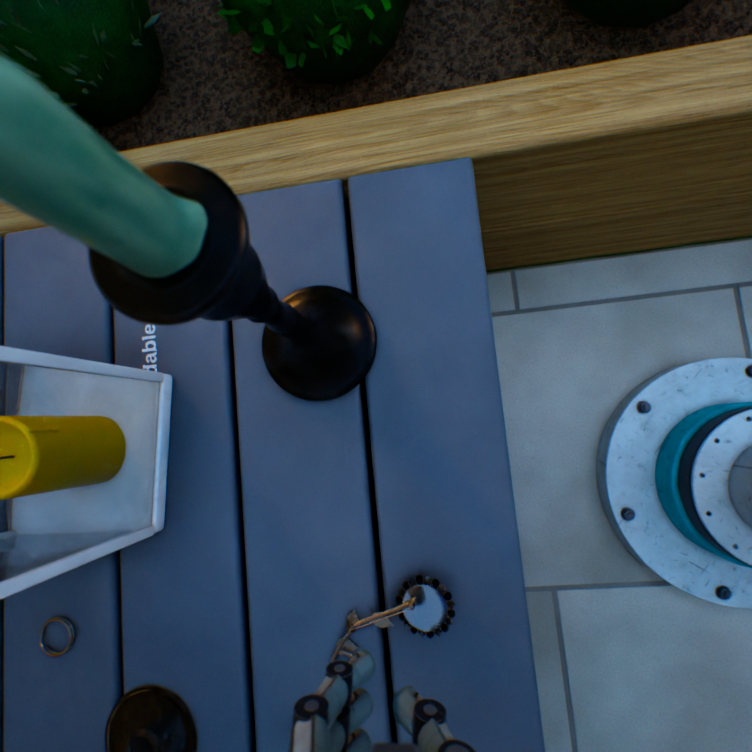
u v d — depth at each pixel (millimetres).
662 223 693
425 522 283
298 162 488
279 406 304
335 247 309
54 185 82
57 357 218
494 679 269
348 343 286
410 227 303
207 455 307
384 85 532
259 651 289
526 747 263
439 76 524
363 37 453
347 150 482
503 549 275
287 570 292
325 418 298
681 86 440
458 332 292
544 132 454
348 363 289
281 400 304
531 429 811
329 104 539
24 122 73
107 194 92
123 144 573
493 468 281
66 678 305
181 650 296
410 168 308
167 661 297
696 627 745
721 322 786
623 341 805
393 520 286
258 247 317
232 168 498
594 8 484
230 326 323
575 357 813
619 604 764
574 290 825
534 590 785
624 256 820
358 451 293
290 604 289
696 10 491
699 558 712
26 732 305
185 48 575
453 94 472
